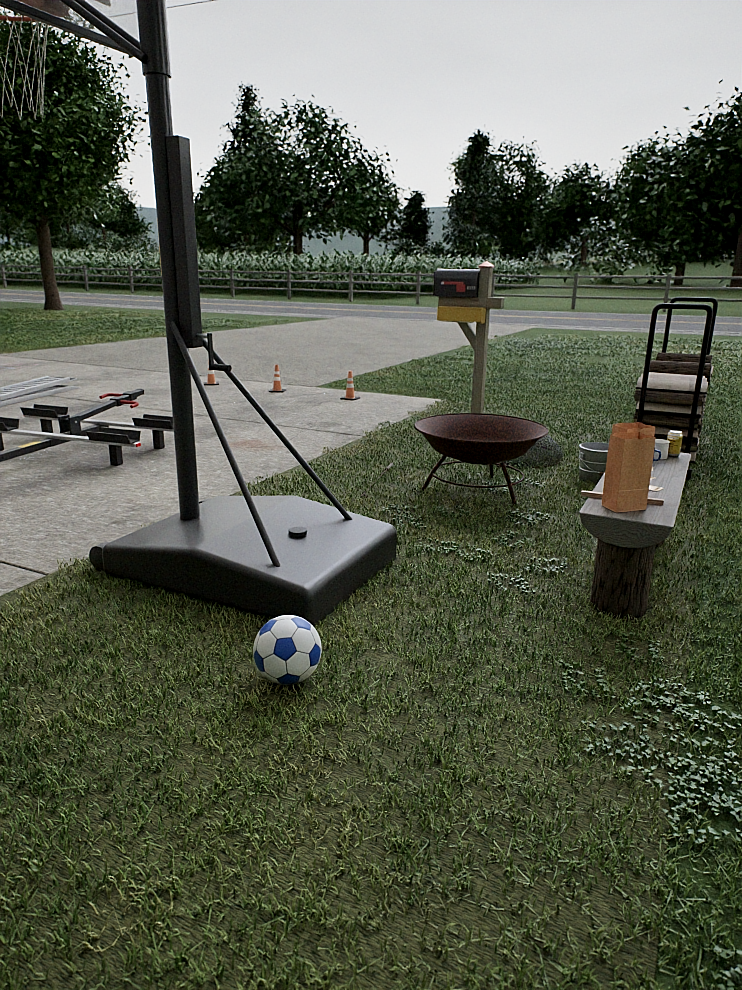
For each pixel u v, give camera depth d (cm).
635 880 154.3
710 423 614.0
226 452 277.4
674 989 130.8
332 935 140.5
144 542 290.6
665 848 162.8
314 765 187.3
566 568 313.3
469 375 877.9
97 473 447.4
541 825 168.3
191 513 318.0
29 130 1687.8
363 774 184.2
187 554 274.2
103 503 391.1
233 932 141.0
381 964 135.0
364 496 403.2
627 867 157.5
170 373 299.8
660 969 135.2
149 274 3662.1
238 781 181.3
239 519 307.2
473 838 164.3
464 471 462.5
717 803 174.5
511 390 769.5
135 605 273.8
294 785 180.1
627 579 263.3
